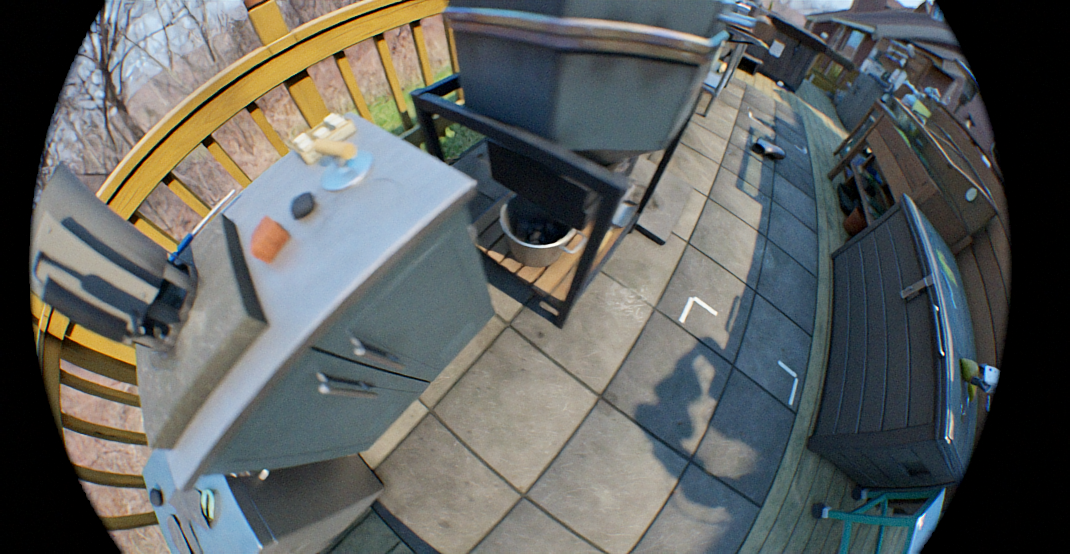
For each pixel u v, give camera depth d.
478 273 0.619
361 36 0.663
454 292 0.575
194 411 0.194
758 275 1.071
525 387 0.876
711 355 0.899
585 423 0.810
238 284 0.257
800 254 1.127
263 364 0.247
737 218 1.245
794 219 1.258
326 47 0.601
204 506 0.209
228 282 0.255
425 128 0.586
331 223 0.353
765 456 0.678
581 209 0.642
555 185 0.643
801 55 2.107
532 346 0.949
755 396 0.800
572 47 0.277
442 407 0.840
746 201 1.314
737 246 1.152
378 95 3.622
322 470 0.527
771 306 0.985
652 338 0.947
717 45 0.292
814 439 0.638
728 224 1.223
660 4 0.225
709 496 0.641
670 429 0.779
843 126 2.288
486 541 0.617
